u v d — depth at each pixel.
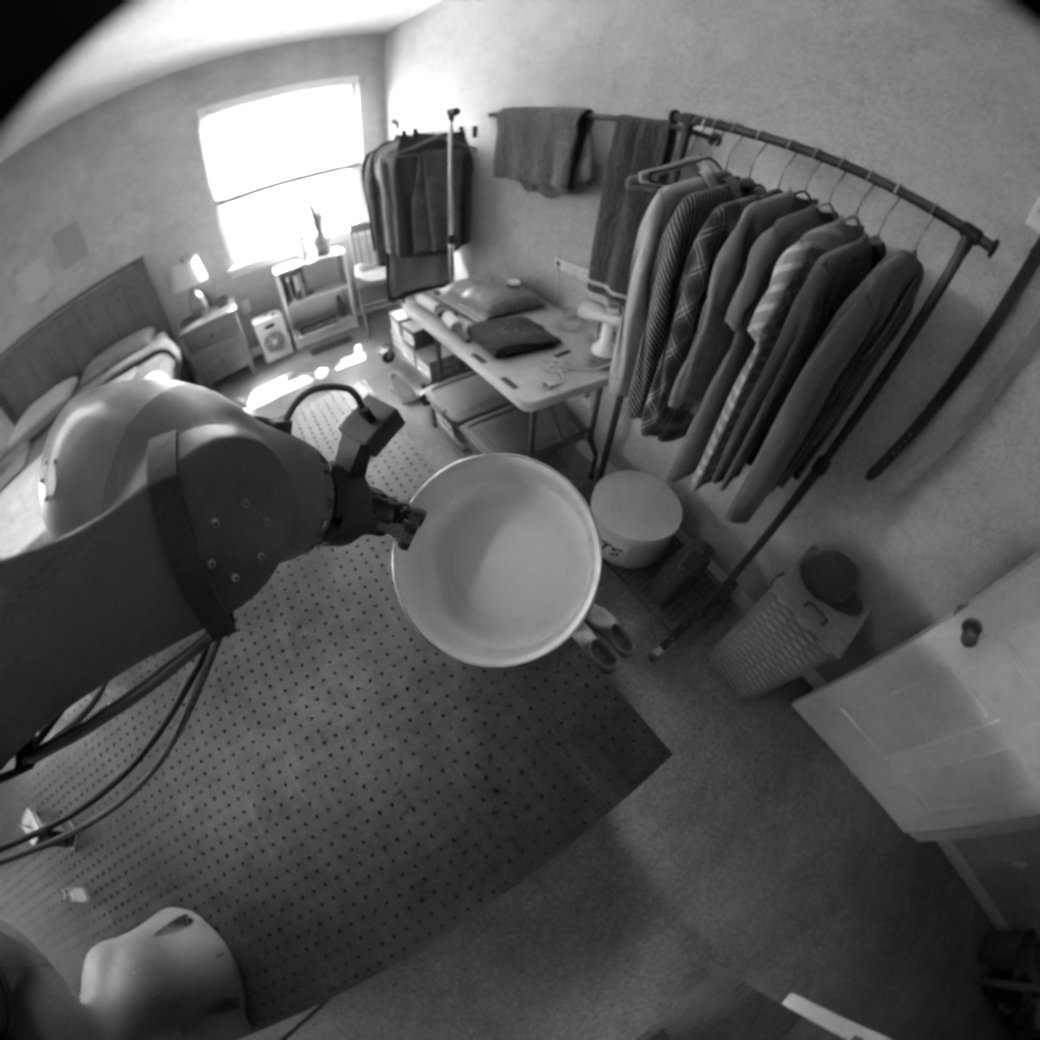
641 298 0.818
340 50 0.952
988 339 0.541
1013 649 0.707
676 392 0.885
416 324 2.109
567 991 0.971
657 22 0.491
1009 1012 0.641
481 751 0.616
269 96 0.972
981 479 0.745
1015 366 0.518
